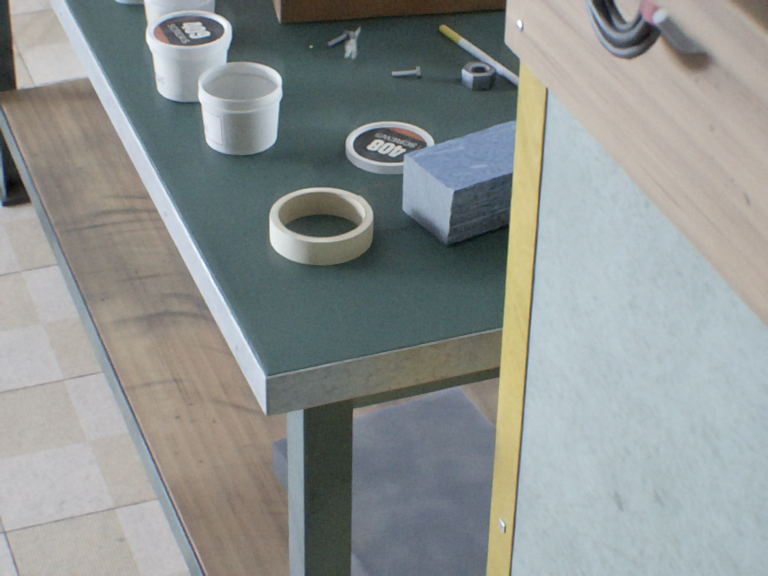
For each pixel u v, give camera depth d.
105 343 2.583
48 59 3.669
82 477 2.653
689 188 1.087
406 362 1.576
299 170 1.797
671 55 1.076
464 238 1.699
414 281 1.649
